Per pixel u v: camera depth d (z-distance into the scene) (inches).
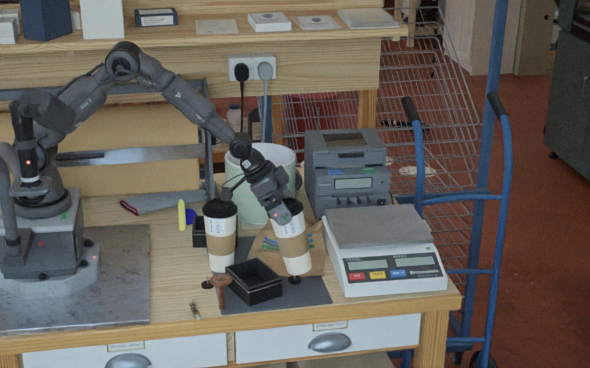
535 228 163.58
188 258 81.25
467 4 251.56
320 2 90.92
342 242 76.86
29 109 51.06
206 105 68.92
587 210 170.84
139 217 89.23
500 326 133.00
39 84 89.24
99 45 79.30
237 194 87.02
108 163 84.10
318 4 90.97
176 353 73.48
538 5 246.31
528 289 143.11
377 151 88.09
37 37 79.12
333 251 78.19
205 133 88.52
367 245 76.75
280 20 83.59
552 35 259.63
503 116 96.74
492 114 105.93
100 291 74.65
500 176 186.26
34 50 78.42
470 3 249.25
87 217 89.20
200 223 85.32
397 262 76.00
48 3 78.20
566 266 150.22
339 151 87.45
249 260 76.83
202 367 75.46
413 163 192.85
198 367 74.52
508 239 159.45
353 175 86.53
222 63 91.83
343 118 220.14
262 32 82.34
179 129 85.13
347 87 95.63
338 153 87.59
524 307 138.01
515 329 132.25
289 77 93.88
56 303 72.86
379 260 76.08
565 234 161.34
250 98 234.81
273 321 72.65
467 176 186.22
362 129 92.86
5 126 82.92
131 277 76.86
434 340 77.93
